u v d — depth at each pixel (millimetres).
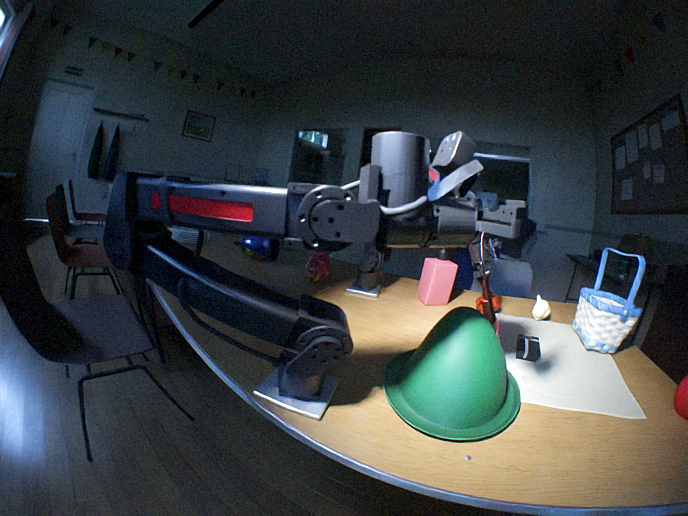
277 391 223
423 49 2779
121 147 2556
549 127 2019
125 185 191
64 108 1609
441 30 2233
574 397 105
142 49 2423
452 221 223
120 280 1338
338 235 211
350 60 3542
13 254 191
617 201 1061
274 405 202
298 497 249
